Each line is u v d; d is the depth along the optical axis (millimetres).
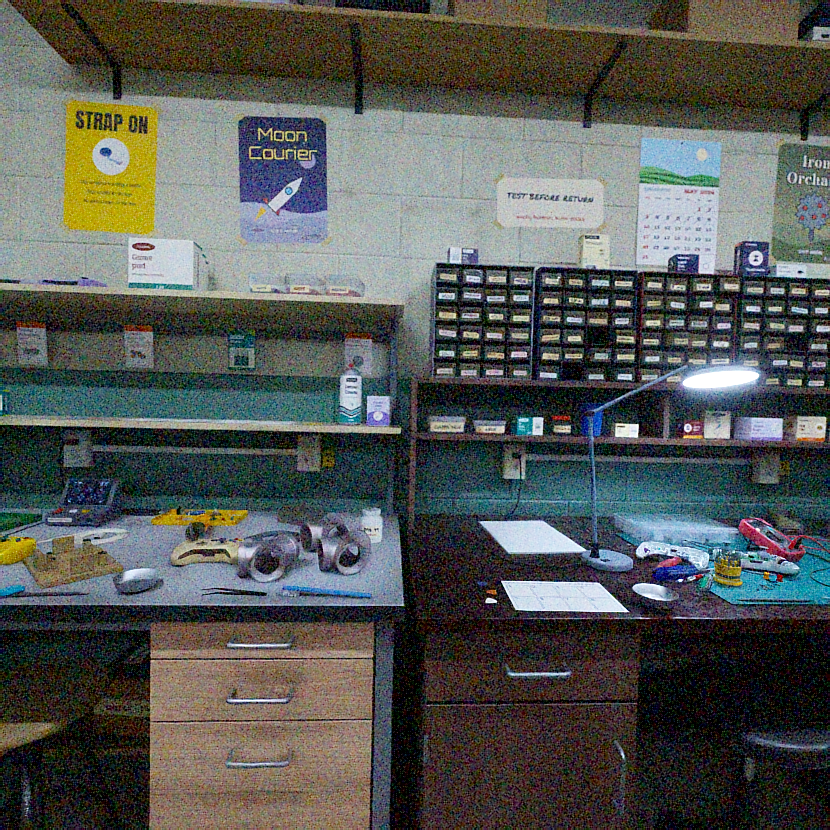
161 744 886
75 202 1486
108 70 1479
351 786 908
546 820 876
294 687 895
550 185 1565
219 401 1535
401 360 1562
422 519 1503
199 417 1533
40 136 1476
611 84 1496
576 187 1570
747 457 1639
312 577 996
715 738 1008
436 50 1371
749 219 1607
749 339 1508
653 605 872
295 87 1511
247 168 1511
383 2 1277
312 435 1522
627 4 1558
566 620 837
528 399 1590
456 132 1544
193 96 1496
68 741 1089
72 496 1378
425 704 865
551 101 1557
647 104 1574
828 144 1613
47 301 1380
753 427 1506
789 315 1461
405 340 1560
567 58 1389
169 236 1508
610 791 881
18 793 1140
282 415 1548
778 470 1604
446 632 826
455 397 1578
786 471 1615
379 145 1532
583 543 1290
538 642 863
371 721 906
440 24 1275
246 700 856
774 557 1120
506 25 1275
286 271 1531
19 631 1528
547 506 1607
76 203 1487
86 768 1410
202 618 852
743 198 1604
